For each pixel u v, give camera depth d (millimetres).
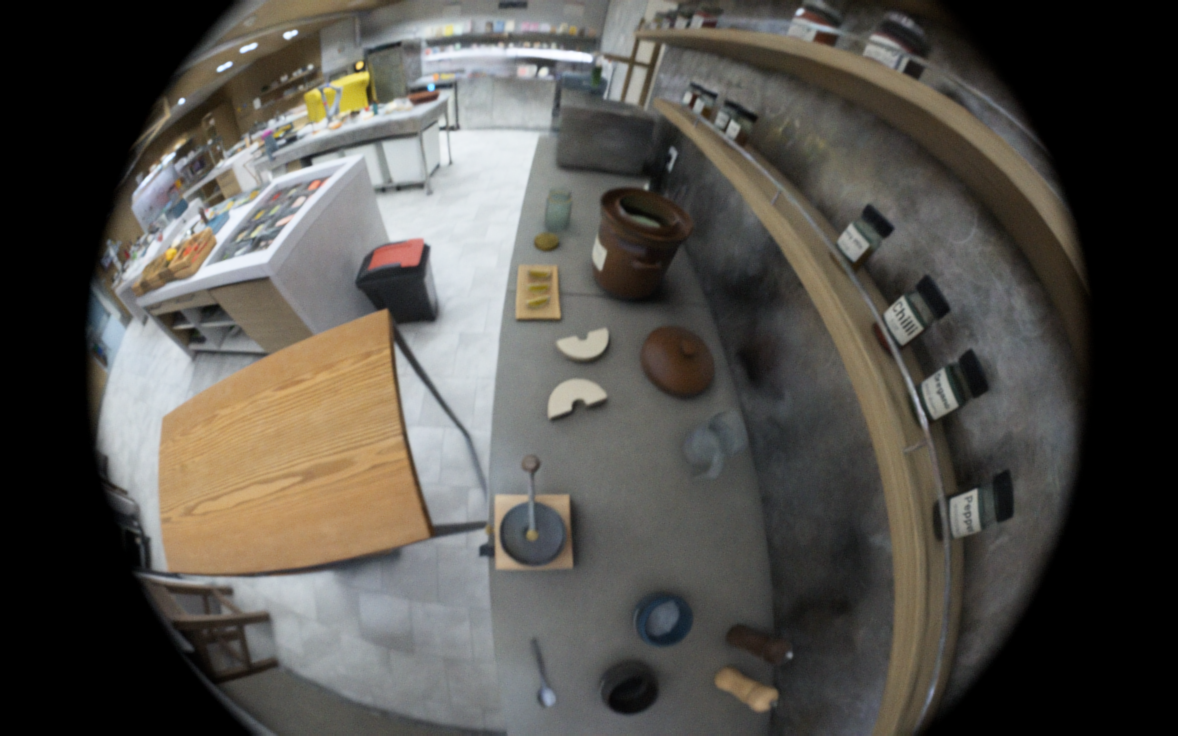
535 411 586
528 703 281
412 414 1388
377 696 533
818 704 175
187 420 268
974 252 133
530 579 421
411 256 1295
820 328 438
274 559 251
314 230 906
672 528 506
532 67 2847
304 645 534
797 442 479
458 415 1441
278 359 446
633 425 607
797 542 423
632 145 1085
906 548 124
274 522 288
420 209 2278
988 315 126
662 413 633
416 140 1979
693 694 312
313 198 864
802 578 380
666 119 1038
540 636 365
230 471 287
